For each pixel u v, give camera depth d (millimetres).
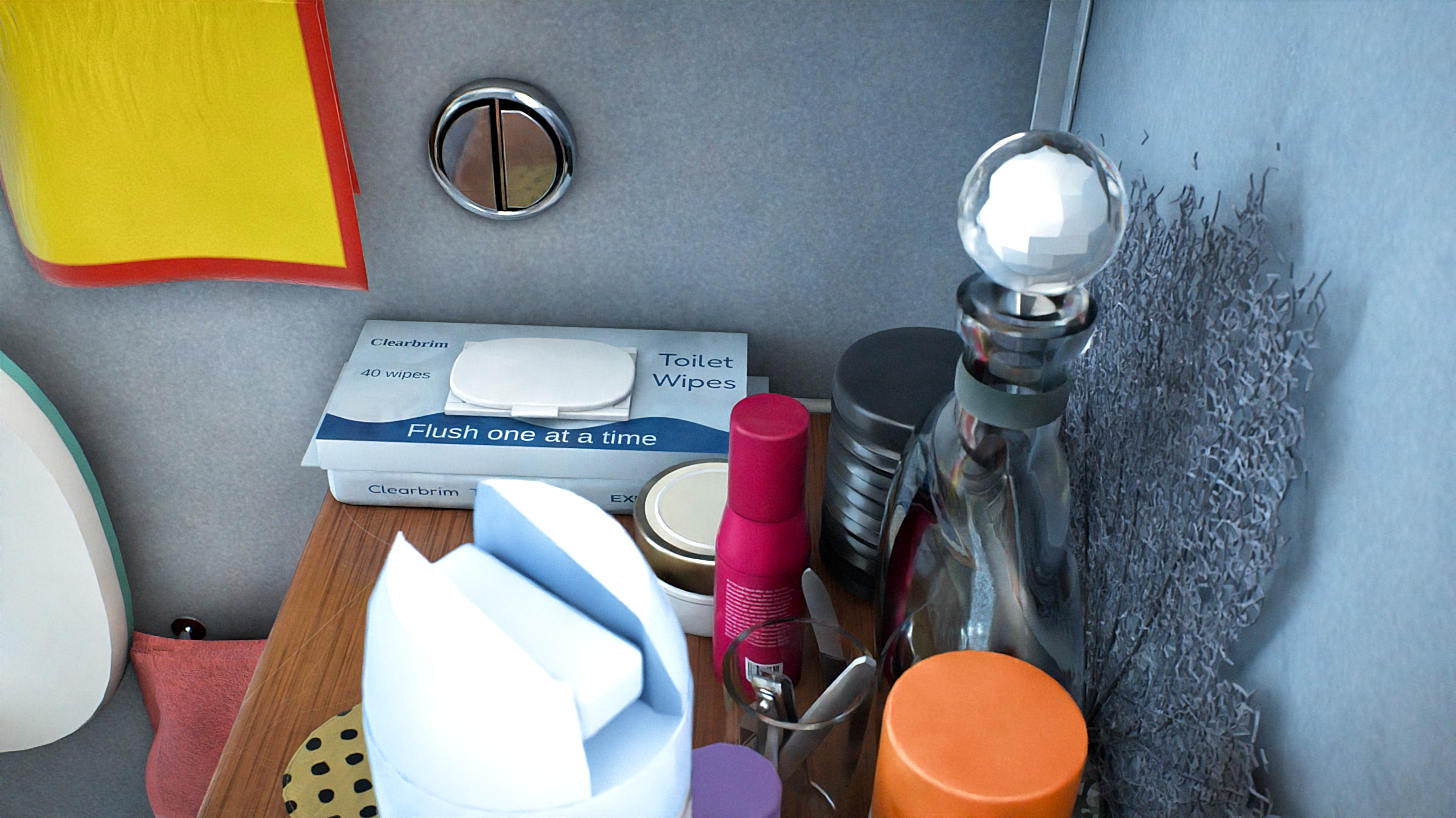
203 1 618
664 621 273
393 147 695
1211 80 469
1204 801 427
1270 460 377
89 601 812
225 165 664
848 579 646
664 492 635
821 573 662
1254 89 430
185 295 746
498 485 280
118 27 621
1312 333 356
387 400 688
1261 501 383
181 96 640
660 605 274
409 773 260
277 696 589
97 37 622
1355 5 360
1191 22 493
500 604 274
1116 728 555
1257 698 410
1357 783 344
